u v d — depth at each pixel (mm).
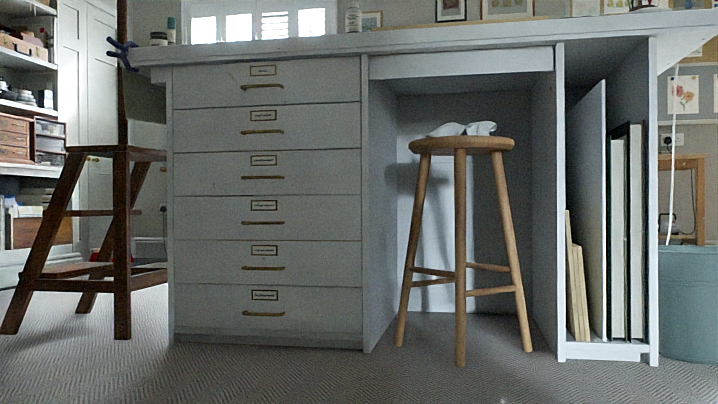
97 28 4466
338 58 1659
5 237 3162
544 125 1798
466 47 1583
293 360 1577
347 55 1659
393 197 2167
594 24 1492
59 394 1303
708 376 1407
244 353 1655
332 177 1665
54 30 3621
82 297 2282
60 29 3692
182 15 4766
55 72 3674
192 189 1752
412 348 1701
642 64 1551
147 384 1372
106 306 2453
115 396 1287
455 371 1463
